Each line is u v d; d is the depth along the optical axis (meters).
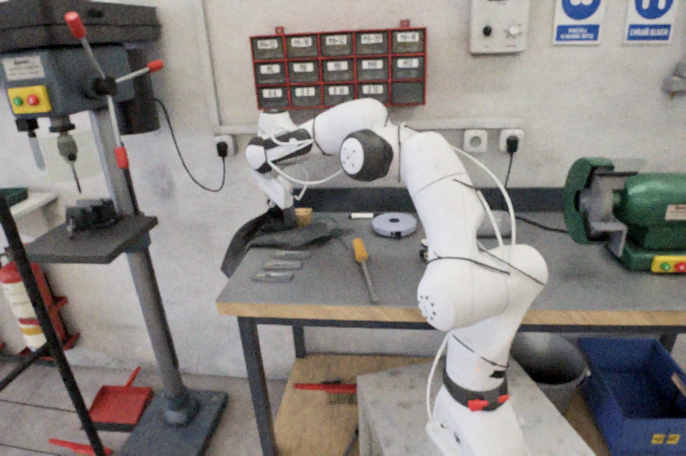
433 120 1.435
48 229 1.803
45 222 1.786
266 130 1.195
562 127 1.415
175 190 1.674
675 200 1.040
